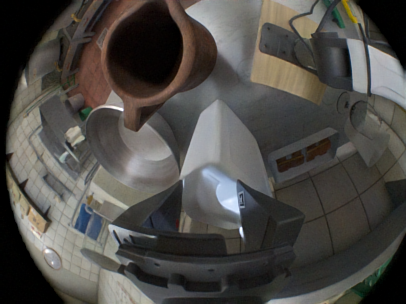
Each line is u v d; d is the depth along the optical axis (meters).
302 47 0.110
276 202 0.068
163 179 0.381
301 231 0.253
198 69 0.101
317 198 0.282
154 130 0.191
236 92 0.242
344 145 0.293
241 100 0.255
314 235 0.217
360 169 0.201
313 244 0.201
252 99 0.250
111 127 0.287
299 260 0.195
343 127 0.247
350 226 0.145
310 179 0.338
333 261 0.094
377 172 0.132
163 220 0.068
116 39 0.051
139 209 0.058
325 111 0.231
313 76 0.170
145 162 0.408
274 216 0.053
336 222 0.190
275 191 0.402
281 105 0.249
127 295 0.264
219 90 0.242
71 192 0.736
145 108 0.155
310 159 0.340
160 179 0.386
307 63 0.126
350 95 0.167
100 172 0.320
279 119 0.276
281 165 0.347
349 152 0.264
